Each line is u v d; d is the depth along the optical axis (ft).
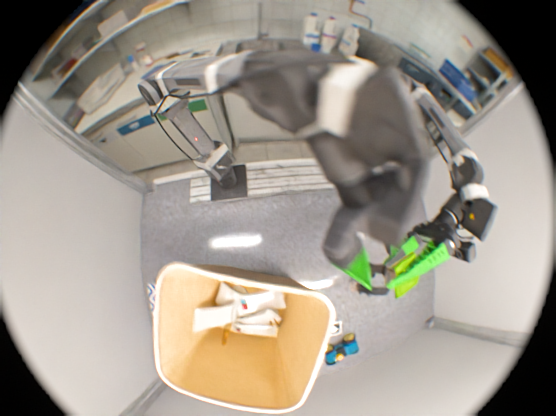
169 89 0.542
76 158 0.713
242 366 0.991
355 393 0.906
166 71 0.446
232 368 0.939
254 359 1.121
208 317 1.223
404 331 1.552
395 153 0.277
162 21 1.196
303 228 1.911
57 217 0.534
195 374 0.744
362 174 0.433
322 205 1.985
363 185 0.467
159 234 1.838
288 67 0.212
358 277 0.610
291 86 0.274
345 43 2.003
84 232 0.864
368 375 1.139
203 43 2.343
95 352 0.494
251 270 1.782
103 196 1.163
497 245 0.581
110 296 1.034
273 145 4.843
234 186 1.833
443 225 0.553
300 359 0.838
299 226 1.915
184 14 1.254
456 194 0.563
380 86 0.187
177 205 1.936
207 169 1.320
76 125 1.767
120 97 1.898
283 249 1.848
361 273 0.585
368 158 0.349
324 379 1.336
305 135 4.678
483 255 0.814
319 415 0.715
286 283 0.954
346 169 0.437
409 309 1.644
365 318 1.644
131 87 1.972
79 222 0.807
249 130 4.029
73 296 0.553
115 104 1.839
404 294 1.708
